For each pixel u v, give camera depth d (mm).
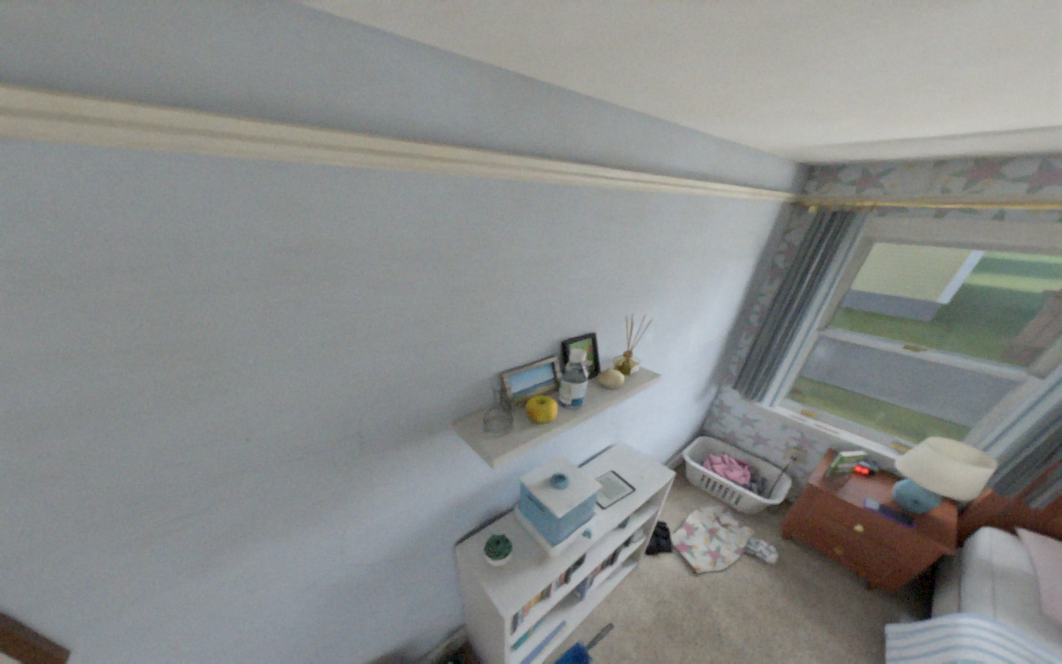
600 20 388
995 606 1112
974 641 993
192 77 347
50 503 418
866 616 1496
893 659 1137
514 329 796
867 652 1373
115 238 361
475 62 504
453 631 1288
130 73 323
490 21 397
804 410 1921
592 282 905
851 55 456
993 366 1400
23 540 418
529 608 1038
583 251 830
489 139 566
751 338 1983
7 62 284
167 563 535
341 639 887
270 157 403
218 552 579
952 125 789
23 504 404
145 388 428
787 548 1789
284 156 408
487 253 660
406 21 402
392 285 569
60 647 489
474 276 664
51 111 294
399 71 451
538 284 782
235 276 436
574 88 614
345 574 794
